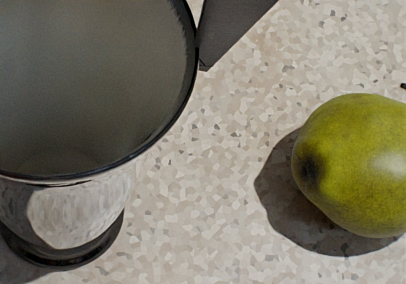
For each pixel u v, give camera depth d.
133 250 0.397
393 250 0.411
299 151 0.378
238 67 0.440
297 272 0.402
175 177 0.413
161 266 0.395
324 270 0.404
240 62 0.441
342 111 0.380
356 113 0.376
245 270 0.399
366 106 0.379
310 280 0.401
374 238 0.413
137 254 0.396
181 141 0.421
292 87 0.439
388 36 0.458
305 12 0.458
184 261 0.398
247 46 0.446
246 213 0.410
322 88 0.441
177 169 0.415
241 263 0.400
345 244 0.410
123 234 0.399
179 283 0.393
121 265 0.394
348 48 0.452
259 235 0.407
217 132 0.425
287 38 0.450
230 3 0.226
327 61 0.448
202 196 0.411
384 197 0.363
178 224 0.404
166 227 0.403
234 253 0.402
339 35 0.455
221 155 0.420
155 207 0.406
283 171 0.421
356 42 0.454
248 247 0.404
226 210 0.410
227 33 0.251
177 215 0.406
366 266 0.407
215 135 0.424
